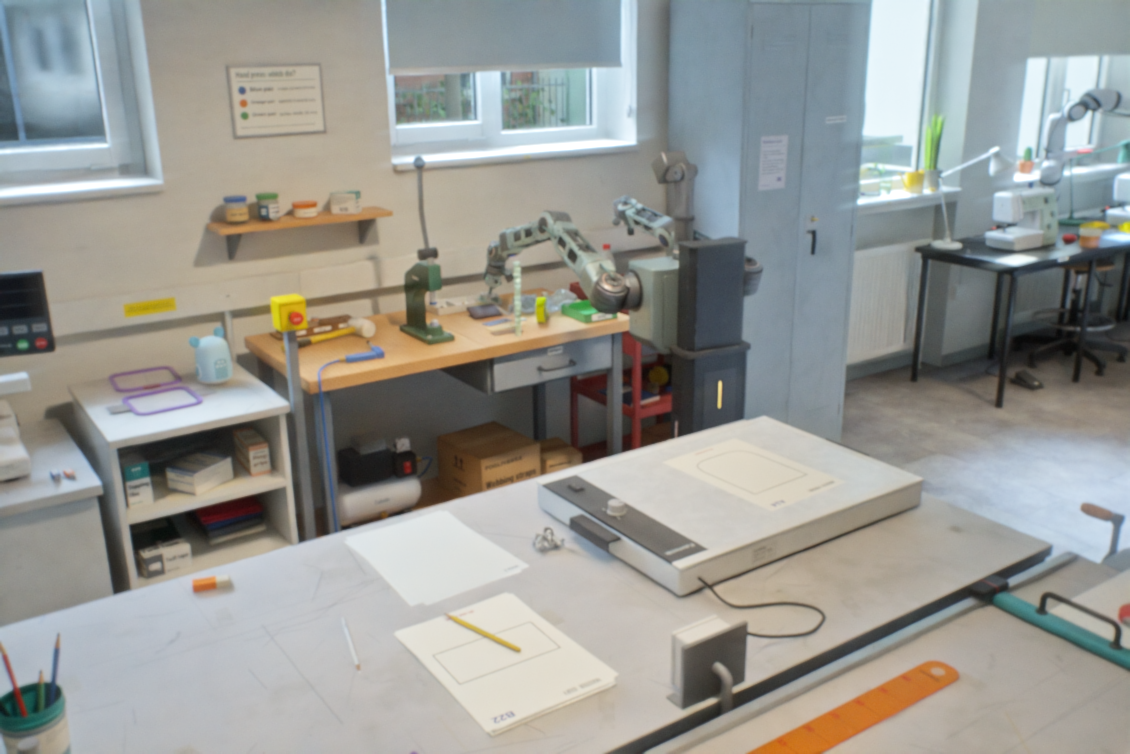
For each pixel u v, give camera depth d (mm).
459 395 4175
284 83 3472
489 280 3687
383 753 1379
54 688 1368
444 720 1444
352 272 3733
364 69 3622
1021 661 1562
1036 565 1913
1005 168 5210
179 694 1508
